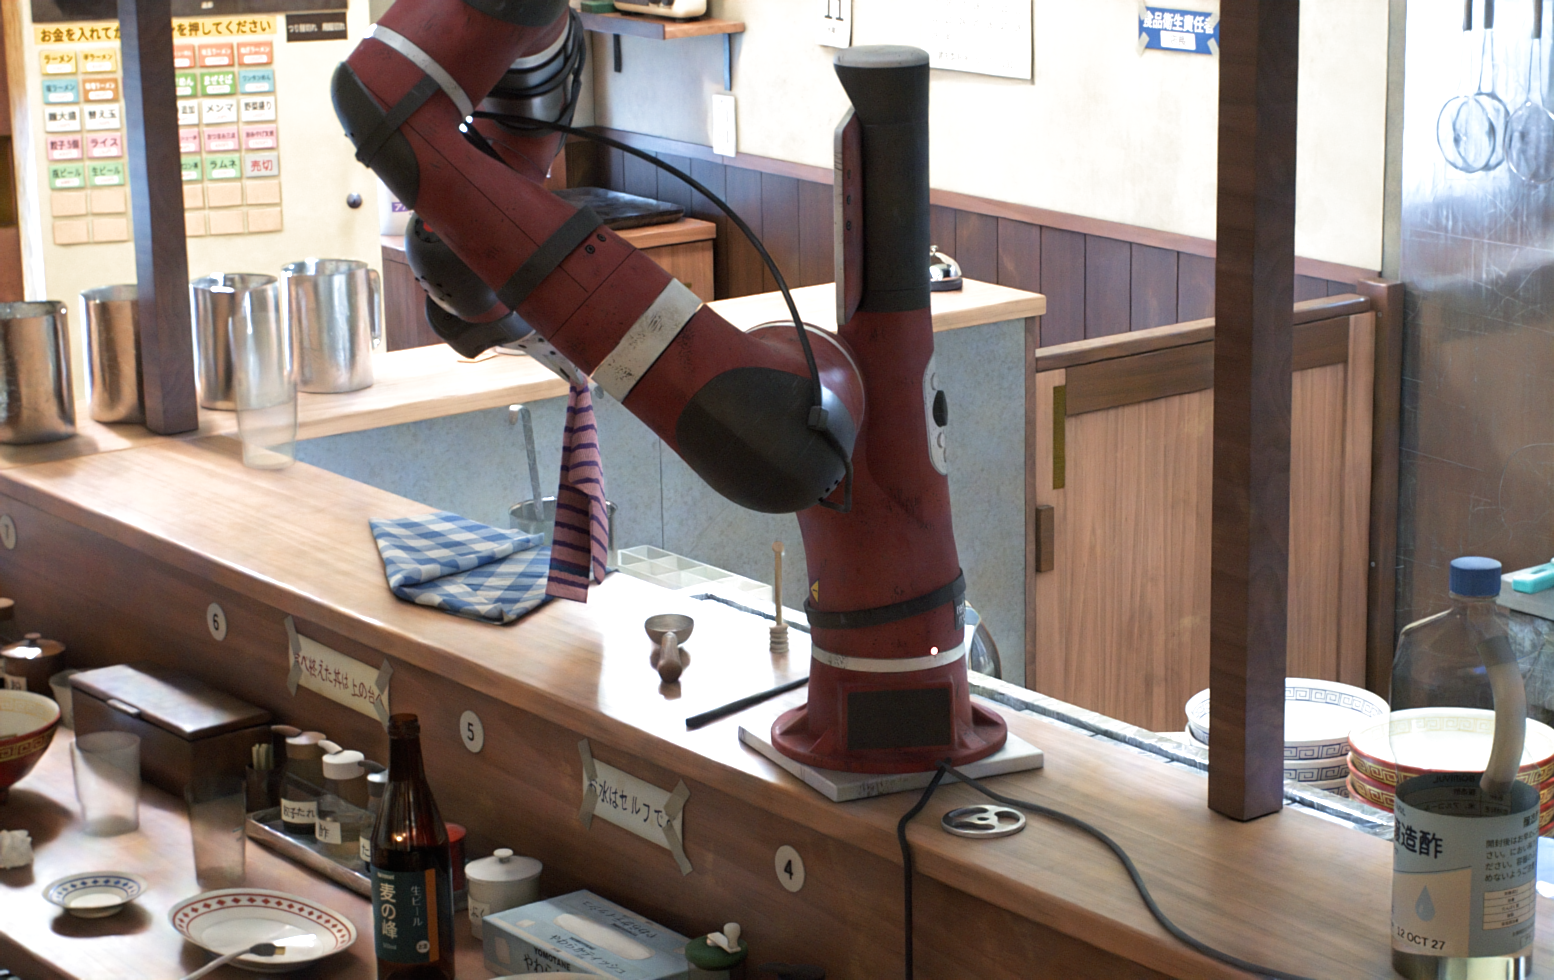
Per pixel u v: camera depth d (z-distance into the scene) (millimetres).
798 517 3103
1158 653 5590
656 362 2824
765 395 2835
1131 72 6145
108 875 3479
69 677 4113
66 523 4124
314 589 3694
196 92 6261
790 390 2848
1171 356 5460
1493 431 5643
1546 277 5499
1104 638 5507
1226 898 2795
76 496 4088
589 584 3704
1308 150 5848
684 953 3180
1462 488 5717
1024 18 6327
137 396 4439
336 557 3817
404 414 4561
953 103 6532
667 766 3198
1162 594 5568
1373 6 5678
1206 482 5578
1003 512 5298
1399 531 5844
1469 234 5606
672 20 7020
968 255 6578
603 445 4807
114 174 6249
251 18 6262
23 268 6624
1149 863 2874
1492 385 5626
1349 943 2700
